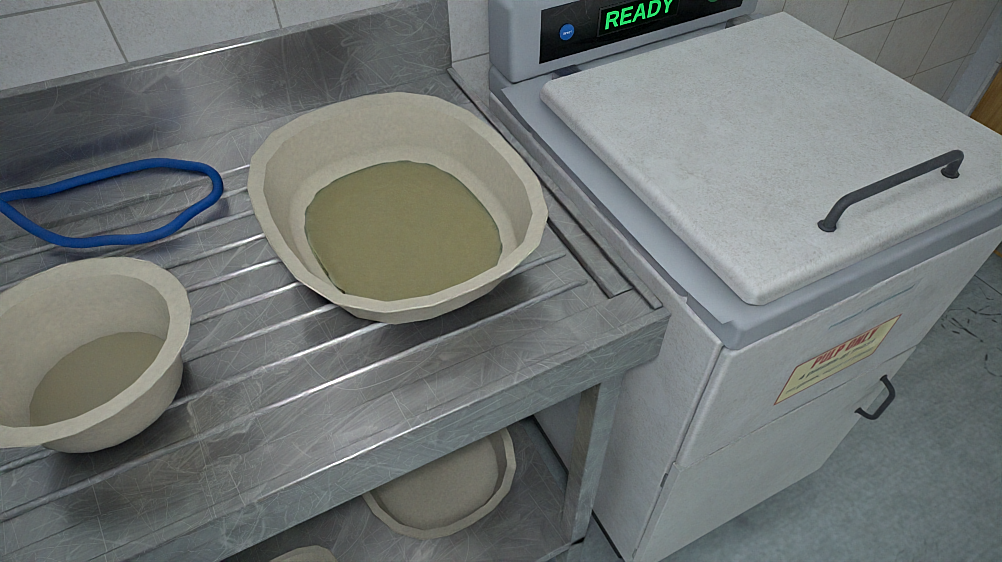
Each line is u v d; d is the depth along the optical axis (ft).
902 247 2.558
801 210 2.487
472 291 2.213
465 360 2.216
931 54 5.719
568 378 2.284
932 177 2.610
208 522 1.839
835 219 2.379
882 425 5.338
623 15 3.340
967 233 2.709
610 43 3.432
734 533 4.759
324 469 1.940
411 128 2.867
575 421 4.233
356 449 1.976
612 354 2.318
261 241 2.648
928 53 5.685
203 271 2.539
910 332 3.356
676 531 3.965
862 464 5.113
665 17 3.483
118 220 2.736
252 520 1.943
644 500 3.651
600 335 2.257
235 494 1.906
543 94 3.113
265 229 2.278
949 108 2.925
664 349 2.840
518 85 3.357
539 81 3.380
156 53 2.804
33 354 2.102
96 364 2.167
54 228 2.706
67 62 2.675
